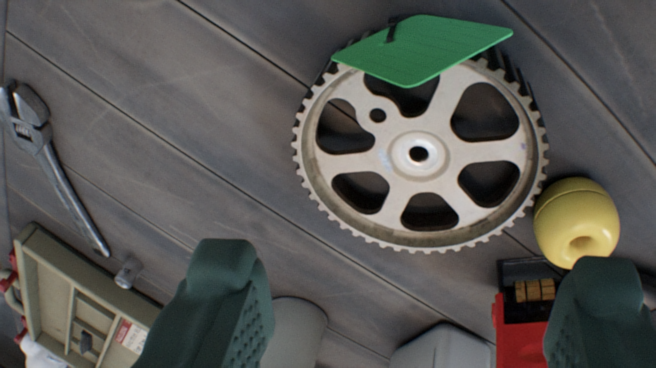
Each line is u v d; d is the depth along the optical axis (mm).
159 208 333
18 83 280
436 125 201
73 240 413
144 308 433
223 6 209
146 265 401
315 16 202
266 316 103
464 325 342
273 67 227
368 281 329
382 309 351
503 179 239
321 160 231
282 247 326
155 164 300
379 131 211
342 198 248
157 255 382
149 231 359
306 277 345
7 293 521
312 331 350
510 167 232
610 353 67
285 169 273
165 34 227
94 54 247
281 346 329
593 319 76
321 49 214
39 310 592
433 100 192
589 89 191
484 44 136
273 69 228
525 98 171
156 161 297
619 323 74
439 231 245
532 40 183
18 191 383
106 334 563
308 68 222
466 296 316
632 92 184
